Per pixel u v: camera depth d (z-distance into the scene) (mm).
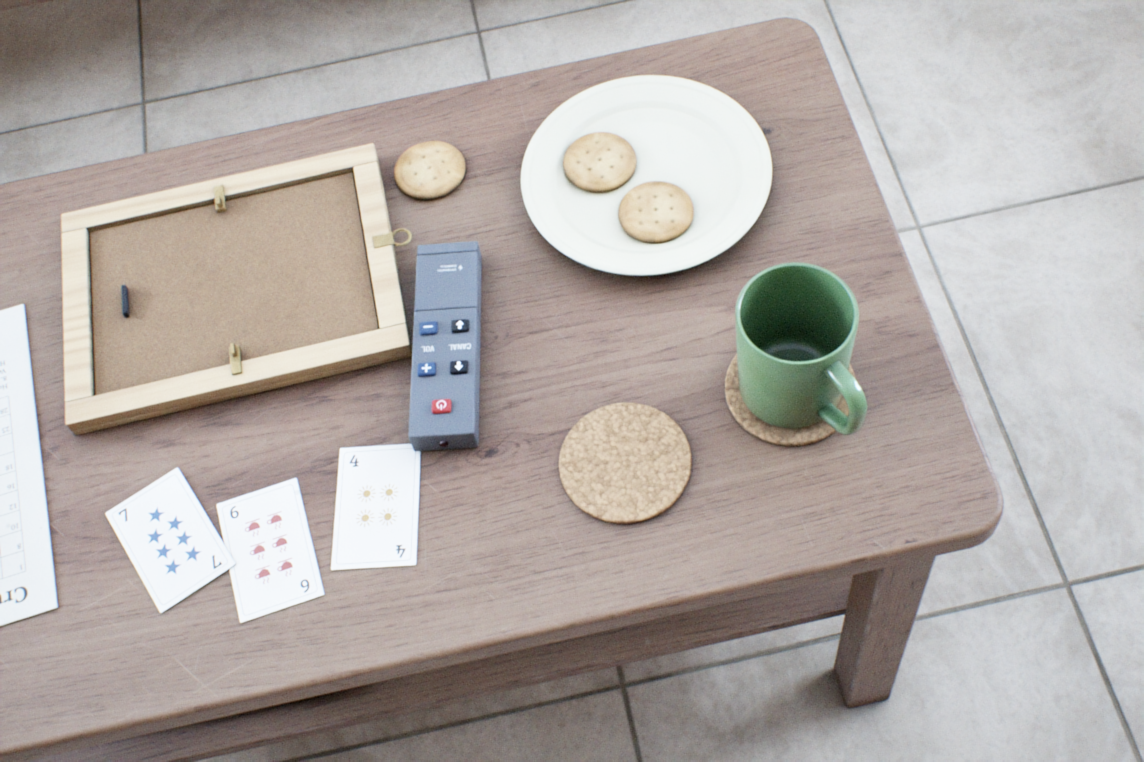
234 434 1023
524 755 1316
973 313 1525
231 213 1115
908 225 1593
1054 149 1631
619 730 1320
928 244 1578
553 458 990
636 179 1105
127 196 1152
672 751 1306
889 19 1760
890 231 1065
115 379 1042
